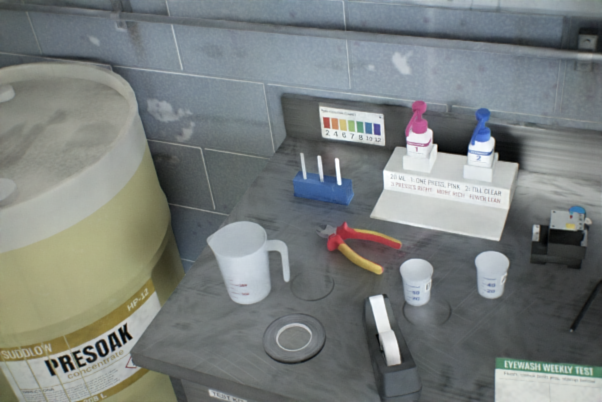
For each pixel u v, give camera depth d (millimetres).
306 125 1615
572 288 1212
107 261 1512
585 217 1291
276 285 1293
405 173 1420
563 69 1338
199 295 1295
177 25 1620
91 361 1601
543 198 1394
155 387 1757
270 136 1710
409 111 1494
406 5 1380
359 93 1544
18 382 1593
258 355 1176
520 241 1311
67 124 1596
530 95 1390
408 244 1337
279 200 1479
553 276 1237
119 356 1640
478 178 1376
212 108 1728
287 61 1562
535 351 1122
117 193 1484
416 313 1207
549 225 1335
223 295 1289
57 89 1729
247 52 1589
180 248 2100
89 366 1606
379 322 1134
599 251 1270
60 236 1412
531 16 1298
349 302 1243
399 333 1132
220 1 1537
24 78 1786
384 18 1413
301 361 1151
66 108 1651
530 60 1348
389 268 1295
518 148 1441
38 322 1490
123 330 1617
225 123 1740
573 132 1376
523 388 1071
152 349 1210
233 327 1228
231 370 1159
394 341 1087
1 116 1656
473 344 1145
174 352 1200
